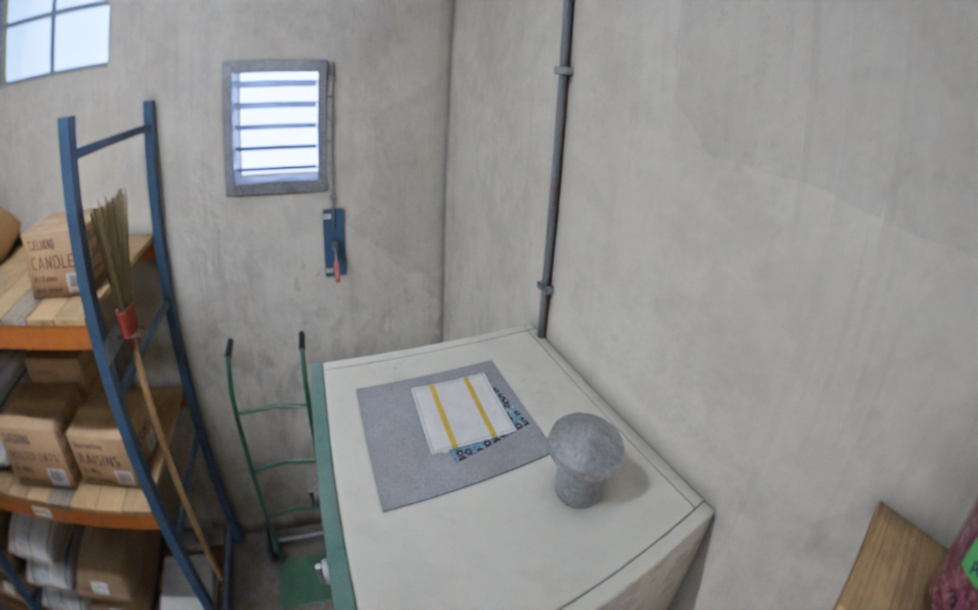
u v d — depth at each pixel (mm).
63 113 901
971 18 206
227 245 1411
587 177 911
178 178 1251
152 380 1299
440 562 491
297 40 1394
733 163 565
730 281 577
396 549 498
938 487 235
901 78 310
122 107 1062
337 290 1700
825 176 424
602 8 824
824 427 412
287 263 1561
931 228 286
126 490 817
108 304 1141
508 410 810
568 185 980
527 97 1141
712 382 606
